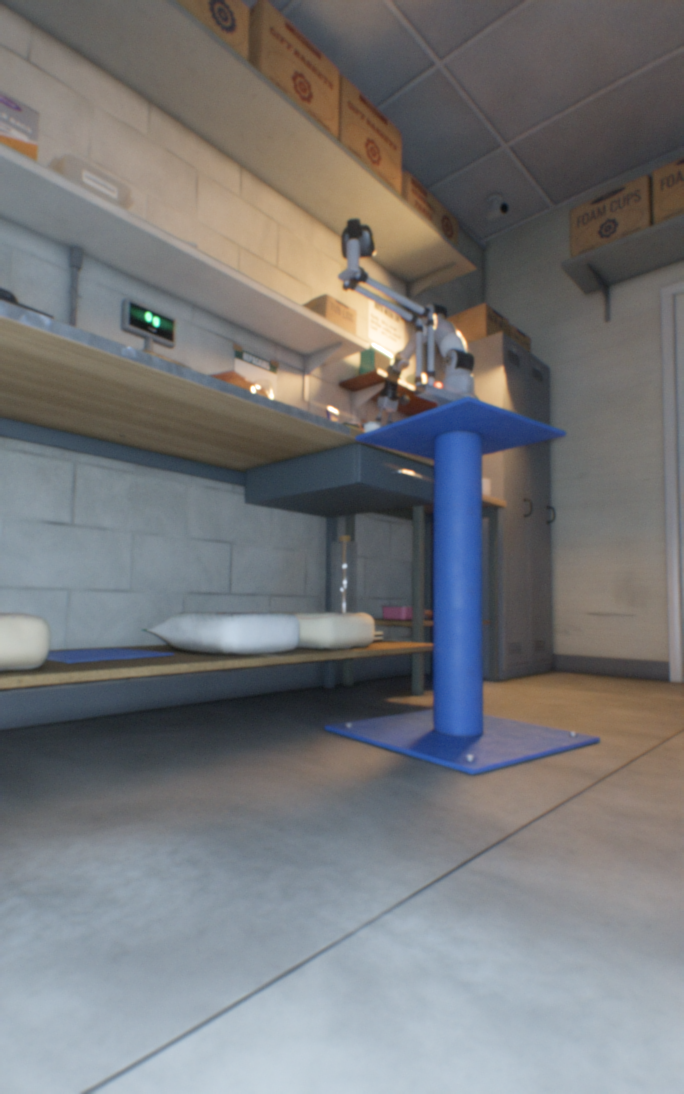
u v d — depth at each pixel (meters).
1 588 1.625
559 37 2.387
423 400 2.874
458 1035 0.482
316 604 2.544
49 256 1.754
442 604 1.579
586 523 3.250
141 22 1.732
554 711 2.009
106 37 1.779
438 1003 0.521
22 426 1.618
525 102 2.711
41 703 1.687
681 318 2.988
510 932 0.637
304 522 2.507
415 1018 0.501
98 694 1.811
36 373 1.275
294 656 1.581
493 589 2.823
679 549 2.930
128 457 1.846
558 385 3.409
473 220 3.543
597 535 3.206
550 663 3.293
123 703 1.870
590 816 0.997
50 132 1.767
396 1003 0.520
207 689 2.106
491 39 2.406
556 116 2.777
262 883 0.739
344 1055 0.459
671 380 2.990
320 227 2.649
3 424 1.583
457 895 0.716
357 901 0.698
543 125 2.831
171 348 1.927
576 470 3.307
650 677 2.981
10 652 1.116
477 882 0.751
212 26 1.813
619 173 3.146
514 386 3.052
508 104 2.723
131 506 1.919
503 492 2.920
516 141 2.932
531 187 3.262
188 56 1.846
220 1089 0.424
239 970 0.564
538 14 2.293
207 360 2.164
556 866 0.801
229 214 2.265
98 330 1.858
